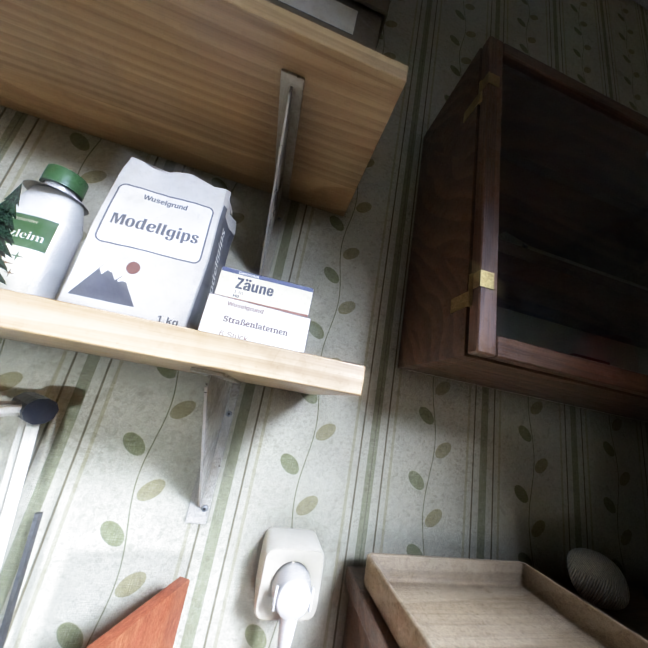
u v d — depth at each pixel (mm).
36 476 282
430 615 263
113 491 295
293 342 246
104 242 247
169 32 241
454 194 358
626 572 431
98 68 281
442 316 322
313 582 285
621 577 327
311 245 412
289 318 249
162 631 229
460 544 376
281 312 248
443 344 308
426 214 425
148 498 301
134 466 304
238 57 251
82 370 310
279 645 250
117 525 290
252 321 238
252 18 223
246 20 225
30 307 143
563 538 416
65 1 233
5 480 234
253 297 248
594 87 698
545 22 704
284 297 254
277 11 226
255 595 280
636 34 816
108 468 298
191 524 306
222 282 245
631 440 489
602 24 777
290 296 256
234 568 307
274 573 279
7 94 328
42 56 279
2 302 140
